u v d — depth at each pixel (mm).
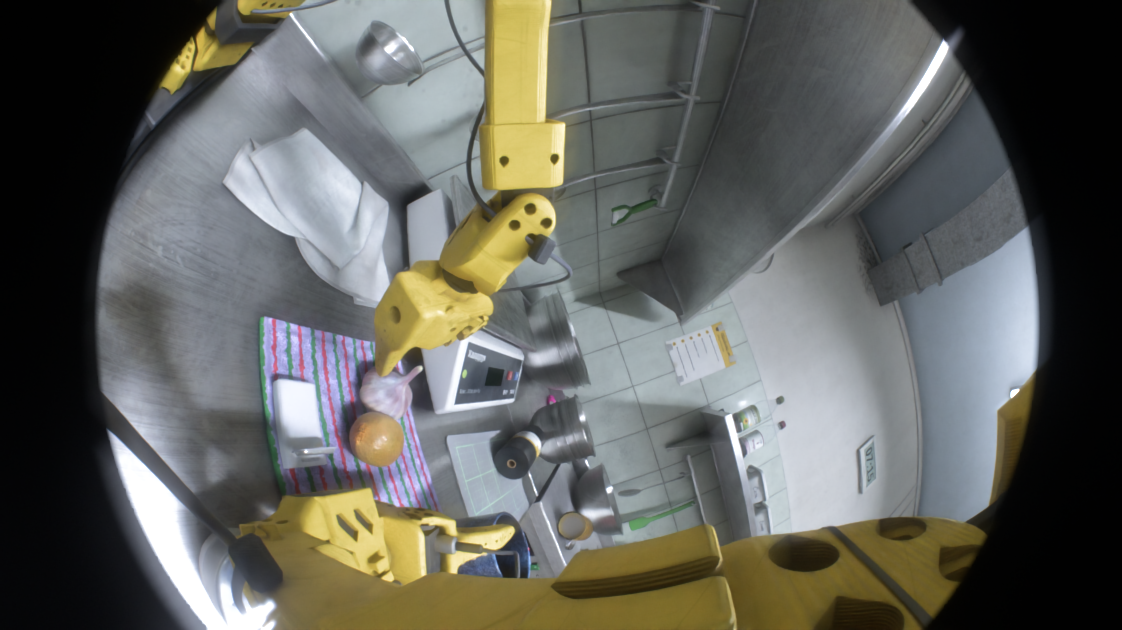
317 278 206
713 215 636
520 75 80
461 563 121
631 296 1311
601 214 712
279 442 114
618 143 480
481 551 119
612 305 1312
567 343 826
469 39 218
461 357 339
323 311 207
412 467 255
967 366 439
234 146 90
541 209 119
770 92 276
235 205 105
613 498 1056
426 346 157
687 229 812
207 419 66
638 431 1179
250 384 110
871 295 1127
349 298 250
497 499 408
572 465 1135
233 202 103
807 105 226
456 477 331
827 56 138
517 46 71
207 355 77
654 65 314
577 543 730
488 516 232
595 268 1045
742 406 1139
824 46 130
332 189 228
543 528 586
